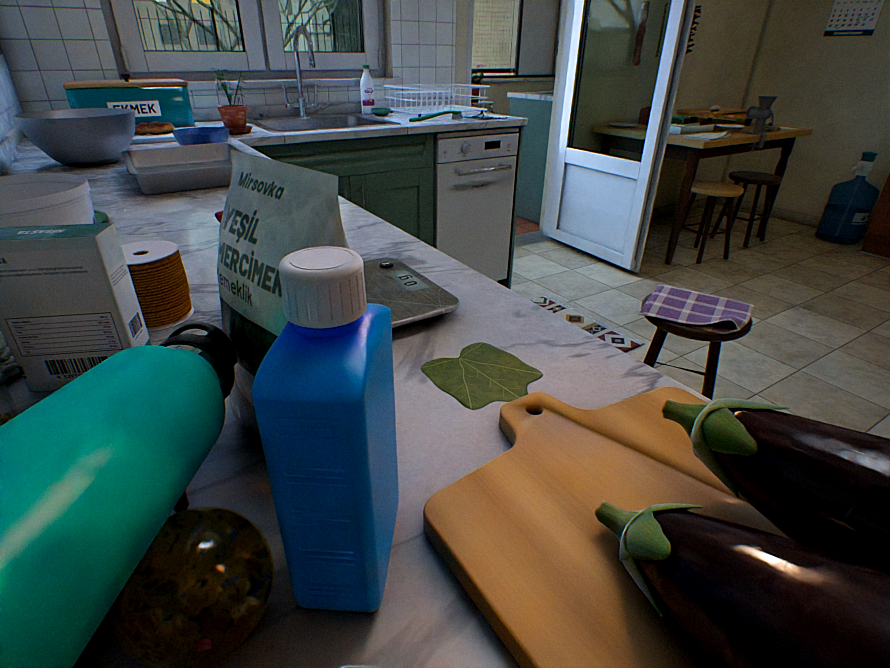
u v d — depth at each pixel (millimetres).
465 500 295
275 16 2191
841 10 3440
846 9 3416
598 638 225
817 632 164
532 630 228
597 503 294
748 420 266
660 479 311
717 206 4426
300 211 277
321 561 227
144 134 1638
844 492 224
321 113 2386
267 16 2175
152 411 215
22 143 1597
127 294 407
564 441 341
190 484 326
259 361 315
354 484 201
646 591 227
